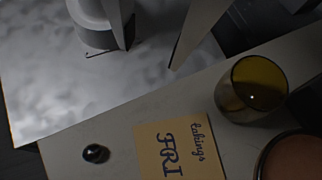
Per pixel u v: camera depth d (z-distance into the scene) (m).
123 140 0.307
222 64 0.370
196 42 0.132
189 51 0.144
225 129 0.330
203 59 0.489
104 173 0.289
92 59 0.458
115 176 0.289
